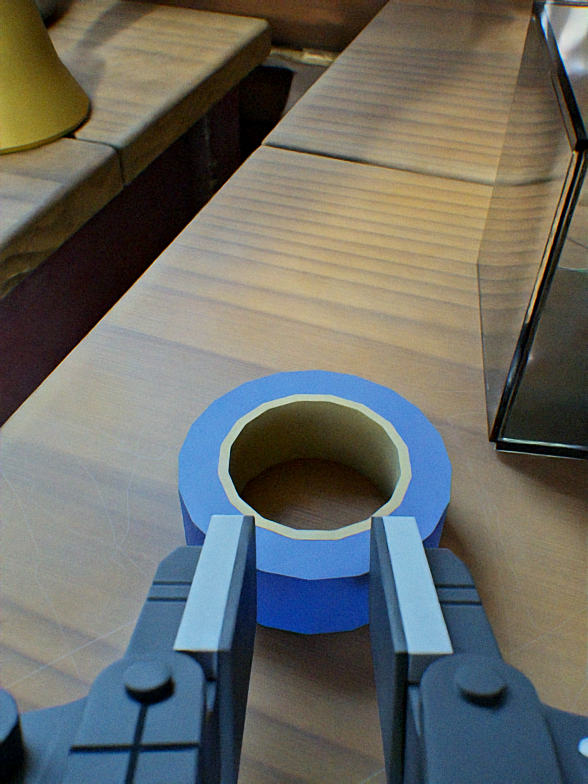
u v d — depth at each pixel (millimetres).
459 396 190
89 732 74
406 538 113
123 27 494
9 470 172
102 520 162
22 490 167
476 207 257
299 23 536
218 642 89
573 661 140
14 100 357
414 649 88
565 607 148
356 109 312
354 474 171
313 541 135
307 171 275
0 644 141
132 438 179
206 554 109
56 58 378
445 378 195
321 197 261
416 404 188
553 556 156
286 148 293
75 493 167
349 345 204
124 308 215
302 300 219
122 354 201
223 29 493
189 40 478
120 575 152
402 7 405
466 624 99
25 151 367
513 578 152
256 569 131
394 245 240
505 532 160
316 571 131
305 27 538
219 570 105
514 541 159
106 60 453
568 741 79
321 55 578
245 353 201
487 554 156
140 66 446
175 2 554
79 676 137
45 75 367
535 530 161
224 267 230
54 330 423
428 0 415
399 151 285
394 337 207
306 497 166
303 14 526
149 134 397
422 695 79
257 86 591
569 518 163
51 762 77
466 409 187
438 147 288
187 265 231
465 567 113
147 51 464
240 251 237
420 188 266
